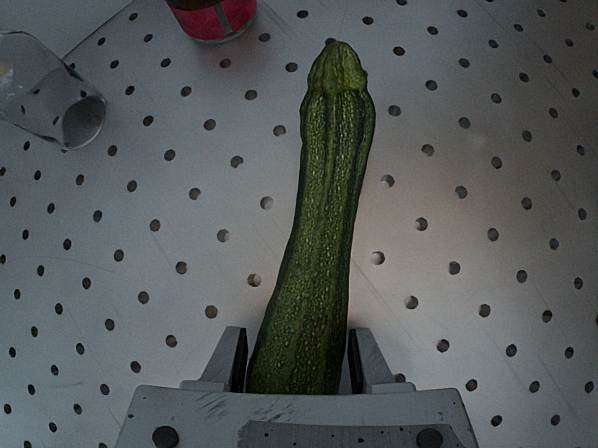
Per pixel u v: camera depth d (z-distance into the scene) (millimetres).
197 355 168
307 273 141
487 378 158
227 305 171
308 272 141
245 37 189
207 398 86
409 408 84
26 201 186
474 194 170
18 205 186
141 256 176
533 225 166
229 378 117
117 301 174
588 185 167
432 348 162
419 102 178
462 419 80
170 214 178
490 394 157
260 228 175
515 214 168
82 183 191
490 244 167
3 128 195
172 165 182
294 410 84
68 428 166
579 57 177
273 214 175
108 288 175
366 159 156
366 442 75
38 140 191
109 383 169
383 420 81
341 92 145
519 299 162
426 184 172
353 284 169
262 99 183
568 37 179
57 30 177
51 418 168
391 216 171
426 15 185
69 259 179
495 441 153
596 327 157
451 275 166
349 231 151
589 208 165
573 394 153
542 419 153
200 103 185
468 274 166
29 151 190
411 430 78
